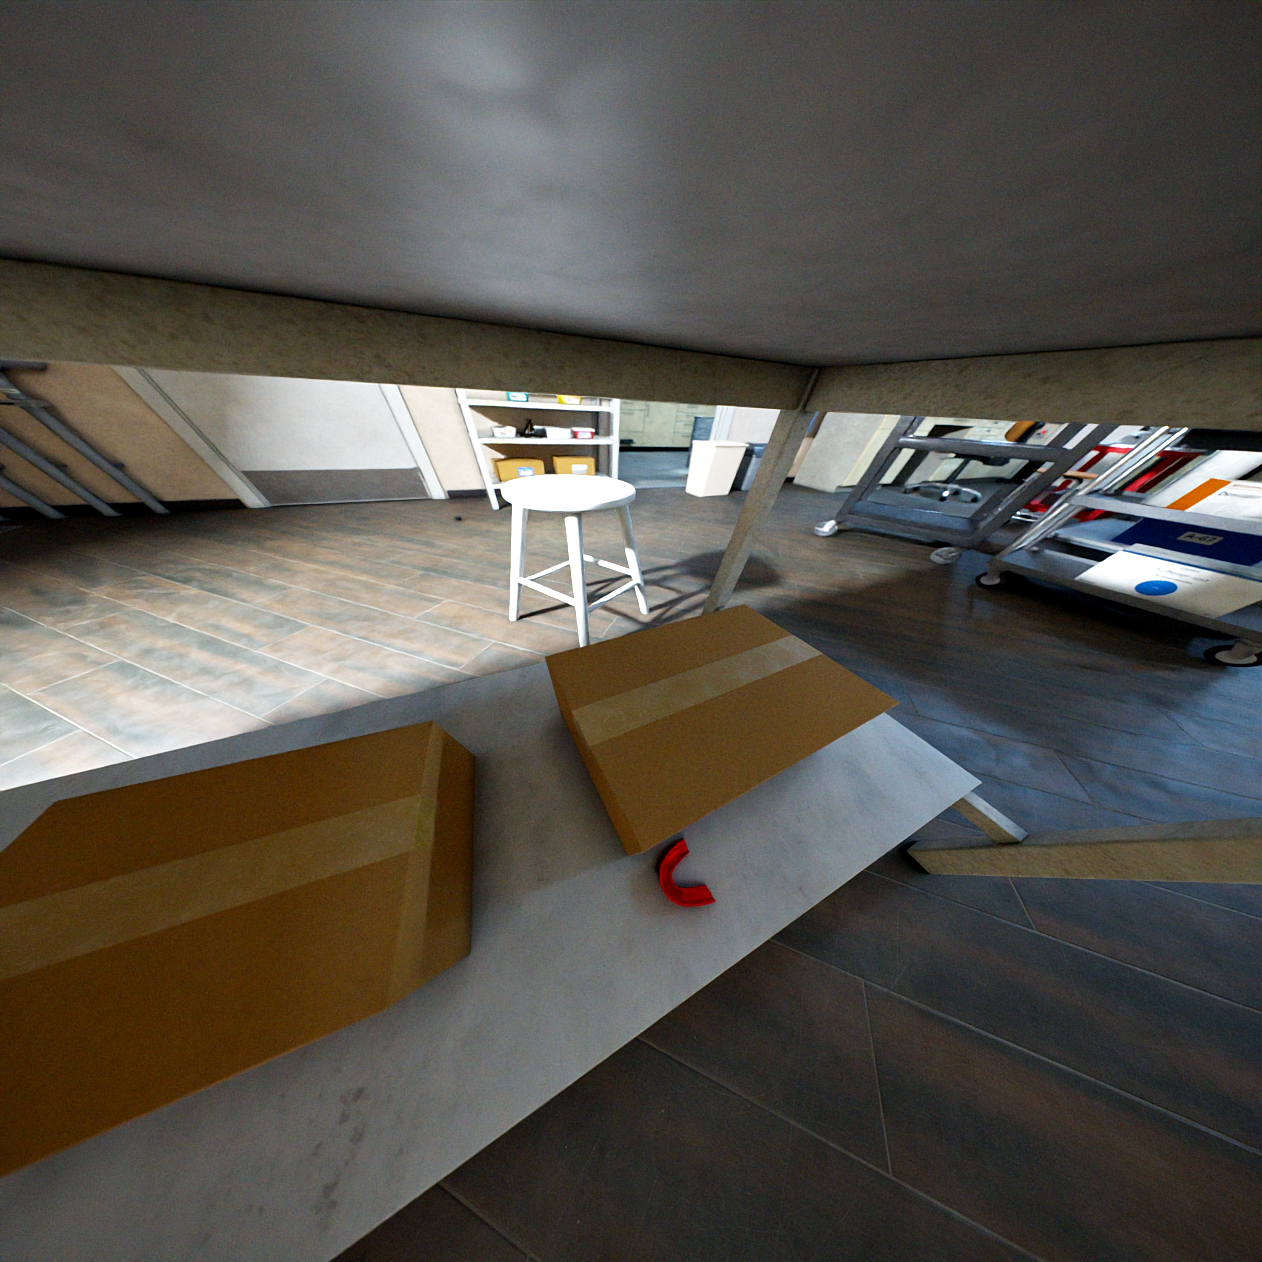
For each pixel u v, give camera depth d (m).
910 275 0.141
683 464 4.136
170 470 1.630
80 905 0.197
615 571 1.386
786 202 0.097
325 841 0.230
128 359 0.222
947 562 1.620
